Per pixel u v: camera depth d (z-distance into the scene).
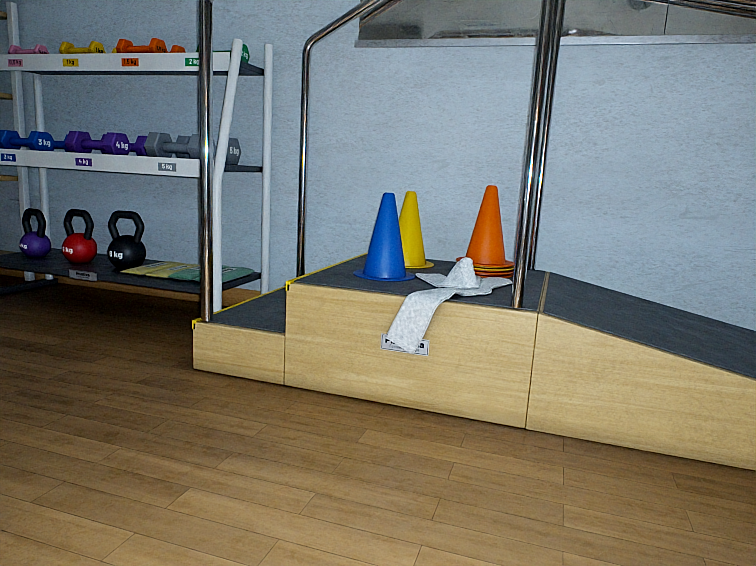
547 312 1.277
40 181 2.406
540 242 1.883
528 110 1.825
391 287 1.441
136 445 1.146
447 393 1.362
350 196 2.060
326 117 2.038
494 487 1.064
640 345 1.210
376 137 1.994
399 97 1.945
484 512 0.983
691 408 1.199
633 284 1.816
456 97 1.887
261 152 2.140
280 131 2.102
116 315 2.075
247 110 2.128
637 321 1.416
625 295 1.744
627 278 1.819
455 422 1.334
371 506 0.982
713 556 0.899
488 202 1.673
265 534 0.892
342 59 1.984
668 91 1.696
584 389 1.261
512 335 1.290
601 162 1.785
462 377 1.343
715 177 1.696
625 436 1.251
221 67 1.832
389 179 2.005
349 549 0.868
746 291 1.722
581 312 1.361
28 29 2.373
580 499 1.039
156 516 0.922
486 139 1.880
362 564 0.836
